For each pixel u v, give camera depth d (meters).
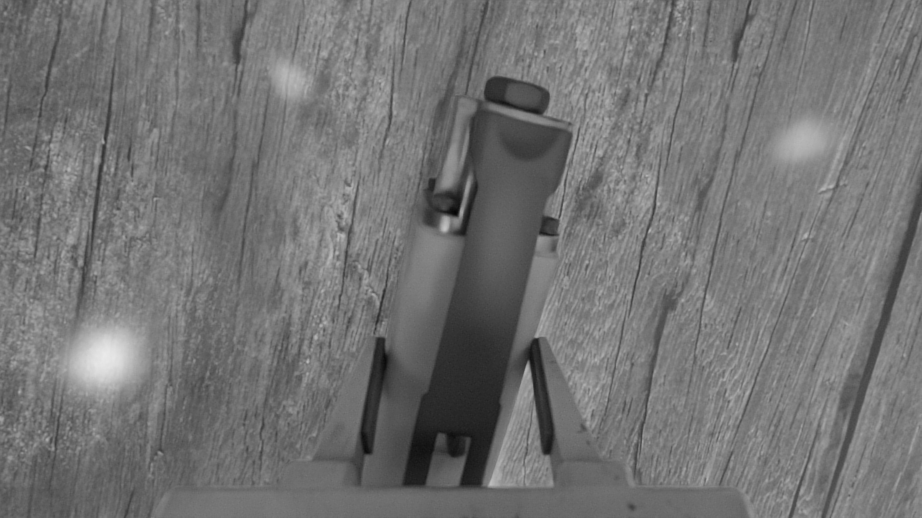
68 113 0.218
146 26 0.217
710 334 0.262
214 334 0.236
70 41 0.215
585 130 0.242
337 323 0.241
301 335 0.240
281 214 0.232
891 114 0.257
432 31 0.229
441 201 0.135
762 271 0.261
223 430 0.242
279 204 0.231
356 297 0.240
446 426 0.138
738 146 0.251
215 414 0.240
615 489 0.089
